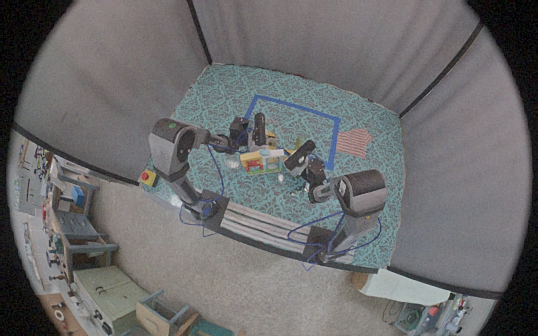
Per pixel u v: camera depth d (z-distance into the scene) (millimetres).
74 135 242
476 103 173
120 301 726
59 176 725
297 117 747
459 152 301
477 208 179
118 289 858
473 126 212
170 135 236
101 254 1059
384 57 484
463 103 248
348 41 505
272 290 1259
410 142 657
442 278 226
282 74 835
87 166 324
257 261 1340
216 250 1366
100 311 418
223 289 1257
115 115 418
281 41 636
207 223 621
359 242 587
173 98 730
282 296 1239
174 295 1207
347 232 289
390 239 582
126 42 286
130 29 257
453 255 227
